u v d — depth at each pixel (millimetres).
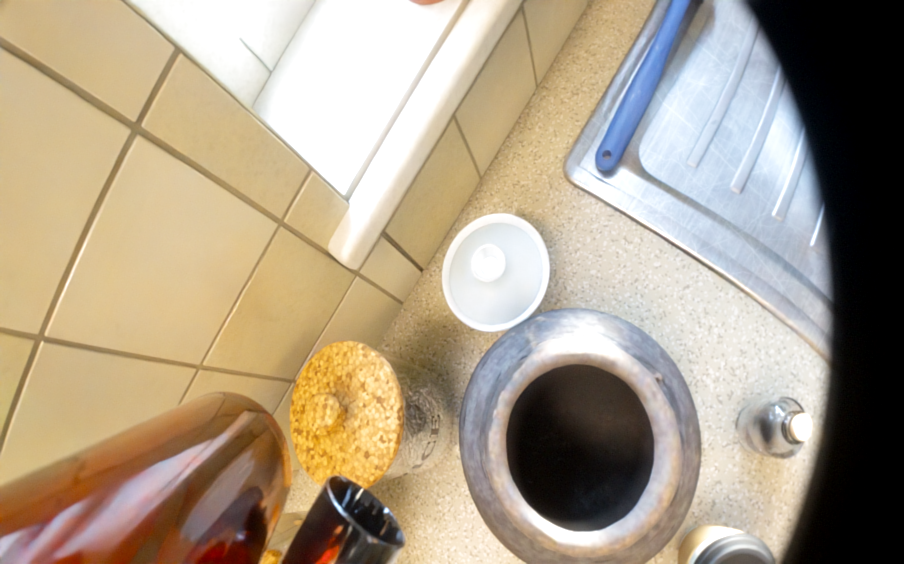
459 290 376
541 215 416
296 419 323
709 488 306
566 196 407
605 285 376
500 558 376
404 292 460
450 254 394
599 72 411
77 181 178
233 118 220
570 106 420
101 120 173
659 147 374
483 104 383
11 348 190
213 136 217
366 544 96
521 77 406
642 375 232
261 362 342
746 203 328
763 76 330
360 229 316
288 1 370
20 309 185
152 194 208
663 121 376
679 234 348
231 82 373
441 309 450
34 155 159
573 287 389
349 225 319
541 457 368
